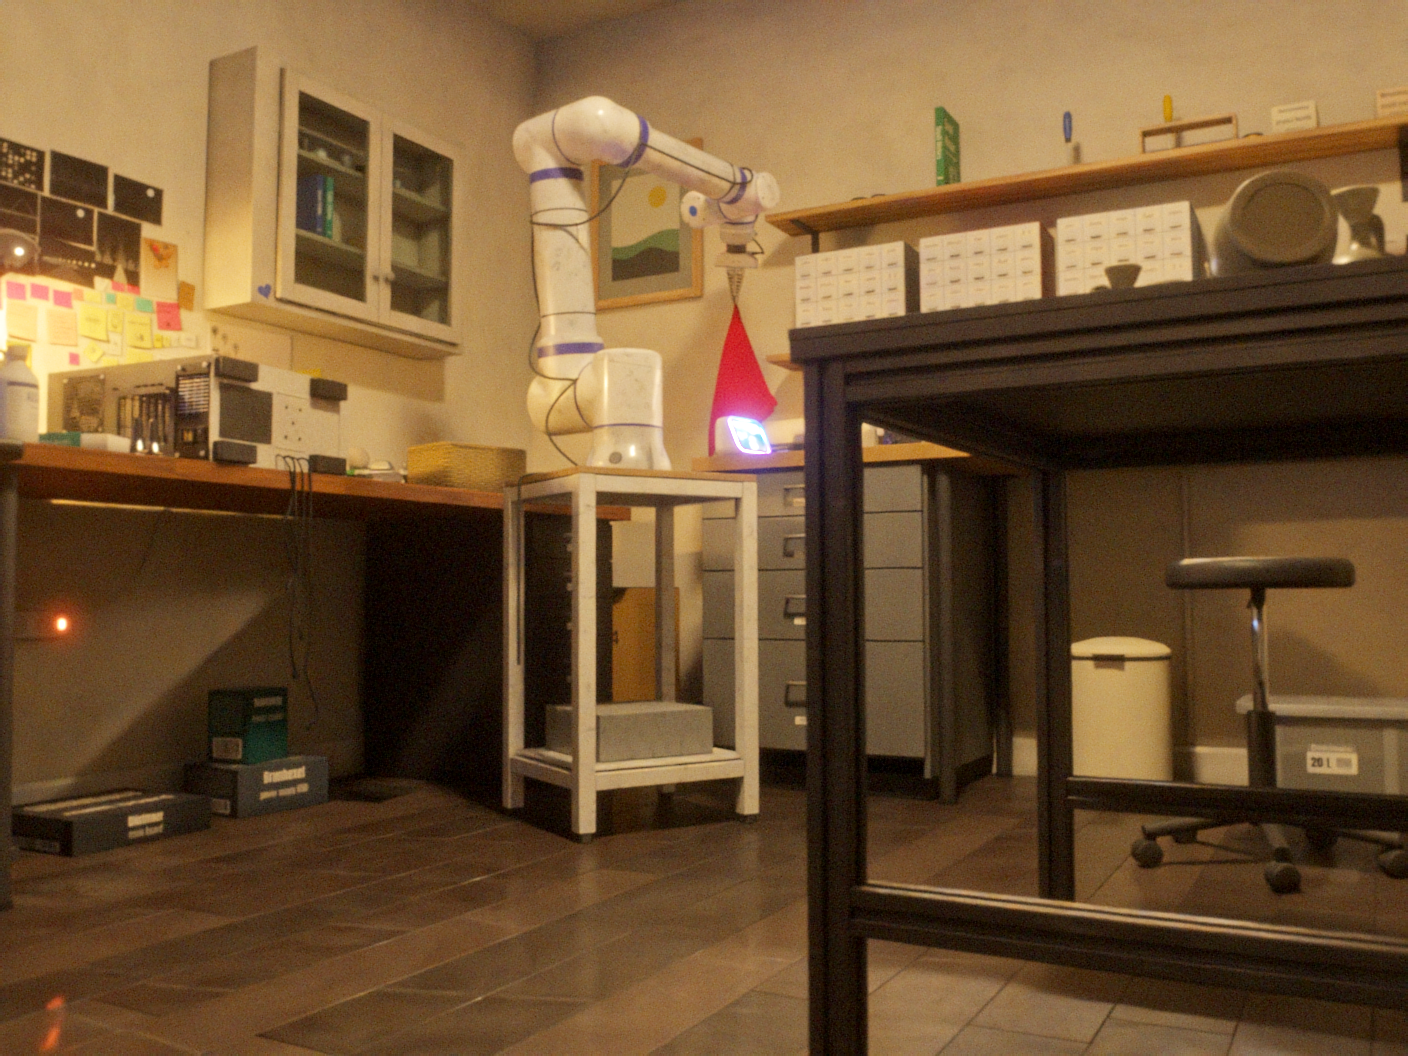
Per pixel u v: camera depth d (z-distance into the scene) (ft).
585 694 8.236
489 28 13.523
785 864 7.524
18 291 8.683
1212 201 10.617
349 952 5.664
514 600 9.266
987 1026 4.656
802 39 12.602
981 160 11.633
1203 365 3.372
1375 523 9.898
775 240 12.644
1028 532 11.262
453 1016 4.799
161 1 9.797
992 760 11.275
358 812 9.357
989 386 3.679
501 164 13.649
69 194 9.049
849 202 11.589
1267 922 6.062
